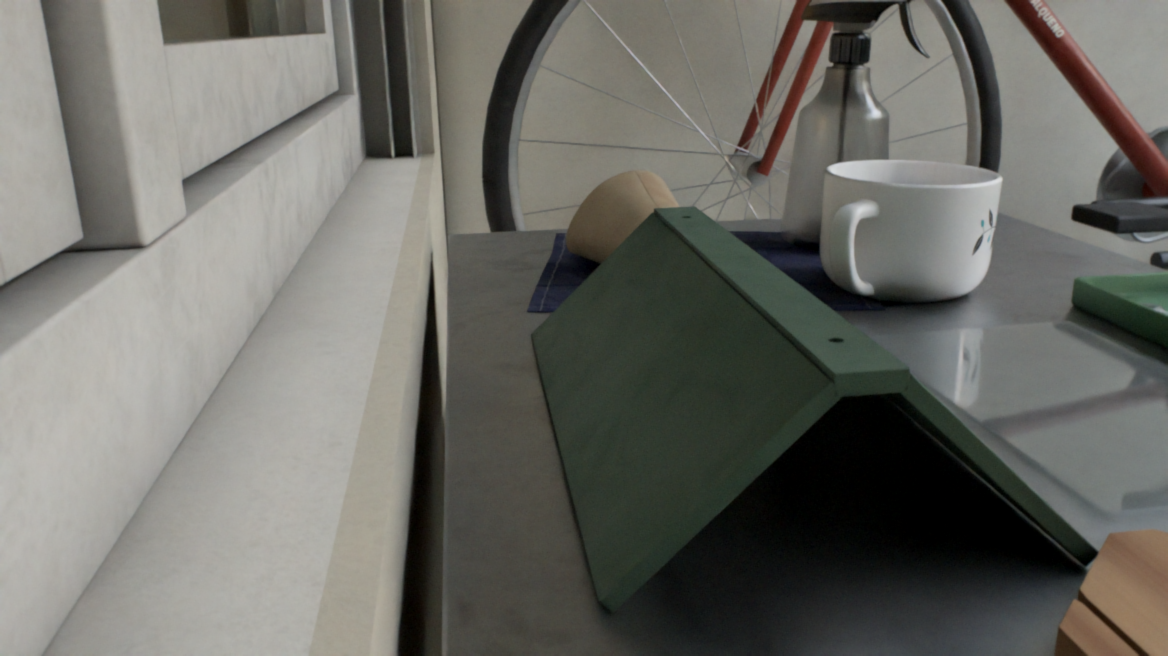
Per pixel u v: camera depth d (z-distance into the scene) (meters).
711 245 0.448
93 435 0.276
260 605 0.257
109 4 0.311
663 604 0.304
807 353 0.307
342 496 0.315
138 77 0.334
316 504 0.310
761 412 0.302
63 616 0.249
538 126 1.500
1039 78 1.582
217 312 0.420
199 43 0.487
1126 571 0.298
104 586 0.267
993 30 1.549
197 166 0.468
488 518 0.360
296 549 0.284
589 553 0.323
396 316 0.508
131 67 0.327
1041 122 1.606
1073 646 0.266
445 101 1.471
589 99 1.498
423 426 0.539
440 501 0.705
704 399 0.337
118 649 0.240
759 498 0.370
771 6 1.492
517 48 1.147
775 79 1.260
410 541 0.390
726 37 1.497
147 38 0.346
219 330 0.421
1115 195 1.375
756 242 0.782
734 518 0.356
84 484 0.267
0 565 0.218
